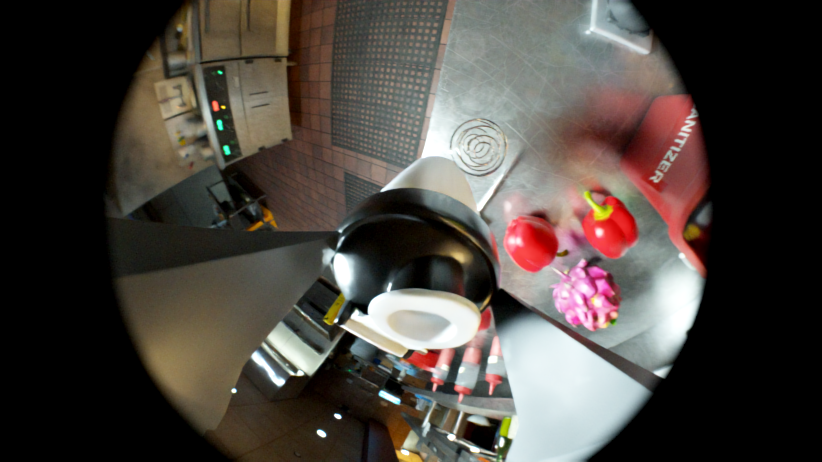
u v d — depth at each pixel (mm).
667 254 135
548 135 185
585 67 118
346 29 912
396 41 869
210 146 937
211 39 486
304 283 53
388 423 3280
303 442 1104
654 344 158
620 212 138
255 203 2861
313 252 52
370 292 64
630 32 58
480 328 376
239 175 3460
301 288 52
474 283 65
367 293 65
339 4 801
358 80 1120
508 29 137
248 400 1195
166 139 804
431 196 69
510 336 58
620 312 232
